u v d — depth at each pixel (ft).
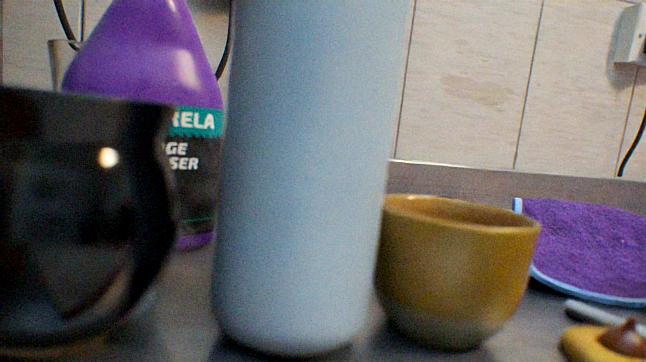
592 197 2.326
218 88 1.036
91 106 0.474
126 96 0.896
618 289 1.037
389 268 0.695
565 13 2.193
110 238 0.502
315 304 0.578
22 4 1.597
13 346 0.514
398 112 2.051
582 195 2.306
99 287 0.507
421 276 0.655
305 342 0.587
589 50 2.267
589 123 2.347
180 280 0.862
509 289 0.653
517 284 0.661
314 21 0.521
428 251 0.644
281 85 0.537
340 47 0.528
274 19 0.532
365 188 0.583
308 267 0.567
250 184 0.568
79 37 1.662
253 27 0.550
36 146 0.467
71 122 0.472
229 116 0.598
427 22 2.012
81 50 0.901
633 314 0.953
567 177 2.260
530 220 0.735
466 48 2.085
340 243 0.576
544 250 1.103
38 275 0.467
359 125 0.556
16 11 1.596
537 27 2.165
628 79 2.364
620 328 0.715
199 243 1.050
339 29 0.524
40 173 0.463
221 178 0.626
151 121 0.543
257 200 0.565
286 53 0.531
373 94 0.560
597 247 1.175
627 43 2.249
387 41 0.559
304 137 0.541
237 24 0.578
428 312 0.662
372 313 0.809
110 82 0.883
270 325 0.579
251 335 0.591
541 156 2.303
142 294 0.569
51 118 0.461
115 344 0.613
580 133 2.343
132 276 0.537
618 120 2.394
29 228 0.457
